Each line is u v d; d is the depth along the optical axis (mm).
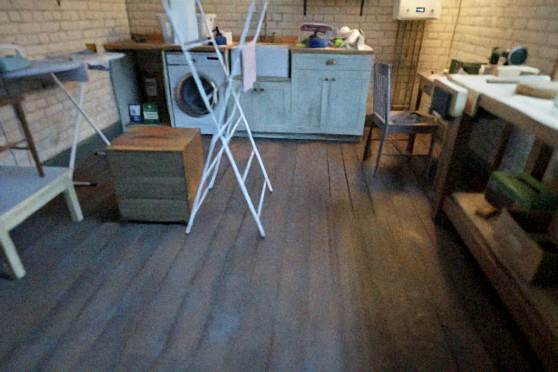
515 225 1554
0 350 1381
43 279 1746
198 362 1346
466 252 1991
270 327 1499
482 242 1720
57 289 1685
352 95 3427
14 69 2040
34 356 1359
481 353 1399
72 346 1402
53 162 2807
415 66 3751
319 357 1372
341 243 2052
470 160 3072
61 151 2917
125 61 3787
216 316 1550
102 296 1648
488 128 2823
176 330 1479
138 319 1528
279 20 3717
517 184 1859
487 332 1491
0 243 1640
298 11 3660
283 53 3338
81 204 2420
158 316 1544
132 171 2026
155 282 1737
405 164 3142
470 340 1454
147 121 3886
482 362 1362
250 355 1376
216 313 1565
